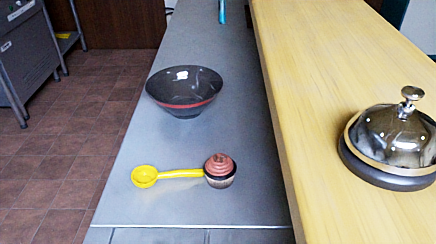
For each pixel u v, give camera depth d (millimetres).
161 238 533
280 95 386
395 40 509
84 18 3005
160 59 1077
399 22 2576
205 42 1183
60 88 2597
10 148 2016
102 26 3049
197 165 672
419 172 251
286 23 578
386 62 449
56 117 2274
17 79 2095
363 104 367
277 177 640
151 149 715
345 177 278
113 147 2004
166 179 642
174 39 1211
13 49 2056
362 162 272
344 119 345
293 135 325
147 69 2831
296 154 303
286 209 578
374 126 263
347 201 258
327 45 499
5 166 1887
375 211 249
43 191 1728
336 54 473
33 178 1806
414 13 2516
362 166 271
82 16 2994
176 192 615
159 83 826
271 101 406
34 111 2340
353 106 364
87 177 1804
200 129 769
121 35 3100
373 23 570
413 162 248
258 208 581
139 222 562
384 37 519
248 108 836
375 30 543
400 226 238
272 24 575
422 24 2568
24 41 2169
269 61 459
